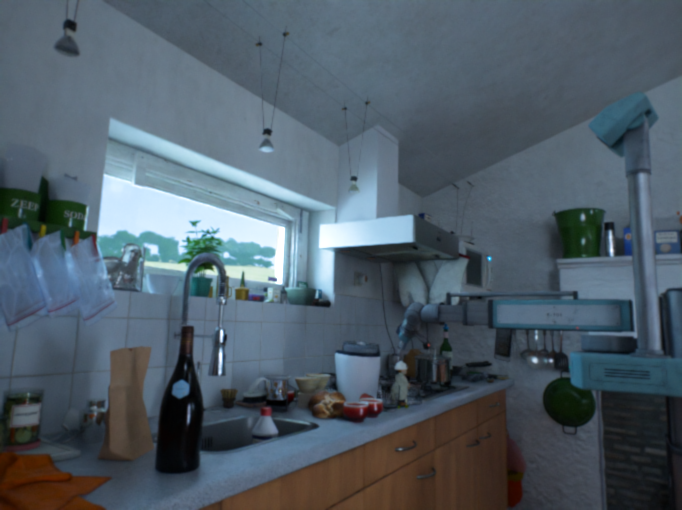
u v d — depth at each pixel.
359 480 1.444
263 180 2.062
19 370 1.202
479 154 3.119
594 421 2.798
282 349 2.082
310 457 1.184
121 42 1.505
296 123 2.272
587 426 2.813
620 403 2.950
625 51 2.423
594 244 2.722
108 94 1.458
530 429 2.975
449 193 3.468
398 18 1.827
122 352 1.090
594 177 2.978
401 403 1.814
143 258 1.605
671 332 1.293
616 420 2.946
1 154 1.203
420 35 1.944
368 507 1.481
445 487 2.040
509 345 3.057
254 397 1.813
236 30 1.688
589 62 2.434
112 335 1.418
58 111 1.328
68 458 1.039
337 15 1.739
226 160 1.867
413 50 2.018
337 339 2.460
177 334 1.510
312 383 1.767
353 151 2.534
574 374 1.323
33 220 1.161
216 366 1.411
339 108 2.270
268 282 2.358
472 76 2.296
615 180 2.914
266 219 2.354
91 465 1.004
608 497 2.918
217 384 1.755
